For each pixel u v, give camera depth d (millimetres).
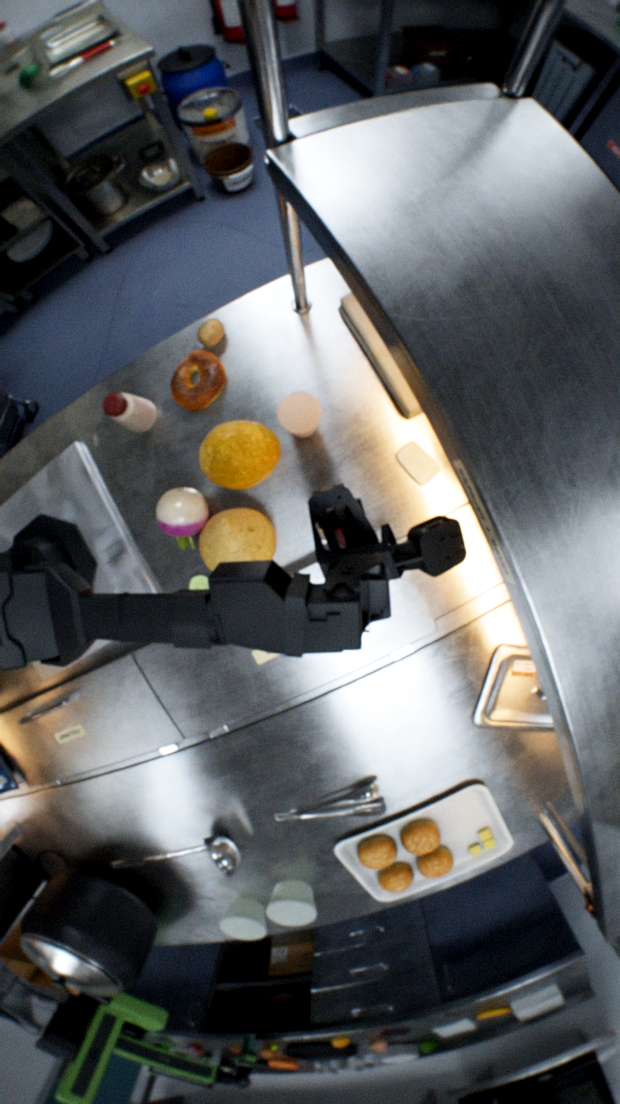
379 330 310
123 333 1549
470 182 258
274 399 668
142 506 695
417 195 263
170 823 758
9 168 783
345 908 764
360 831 736
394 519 676
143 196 1329
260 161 1439
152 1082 814
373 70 1160
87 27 548
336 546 409
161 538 698
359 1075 809
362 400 661
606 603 286
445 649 691
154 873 780
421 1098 577
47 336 1565
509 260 265
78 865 797
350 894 757
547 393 274
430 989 973
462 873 739
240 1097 735
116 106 1184
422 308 274
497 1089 404
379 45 891
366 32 1110
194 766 738
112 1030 623
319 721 714
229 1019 1162
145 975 1411
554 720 334
